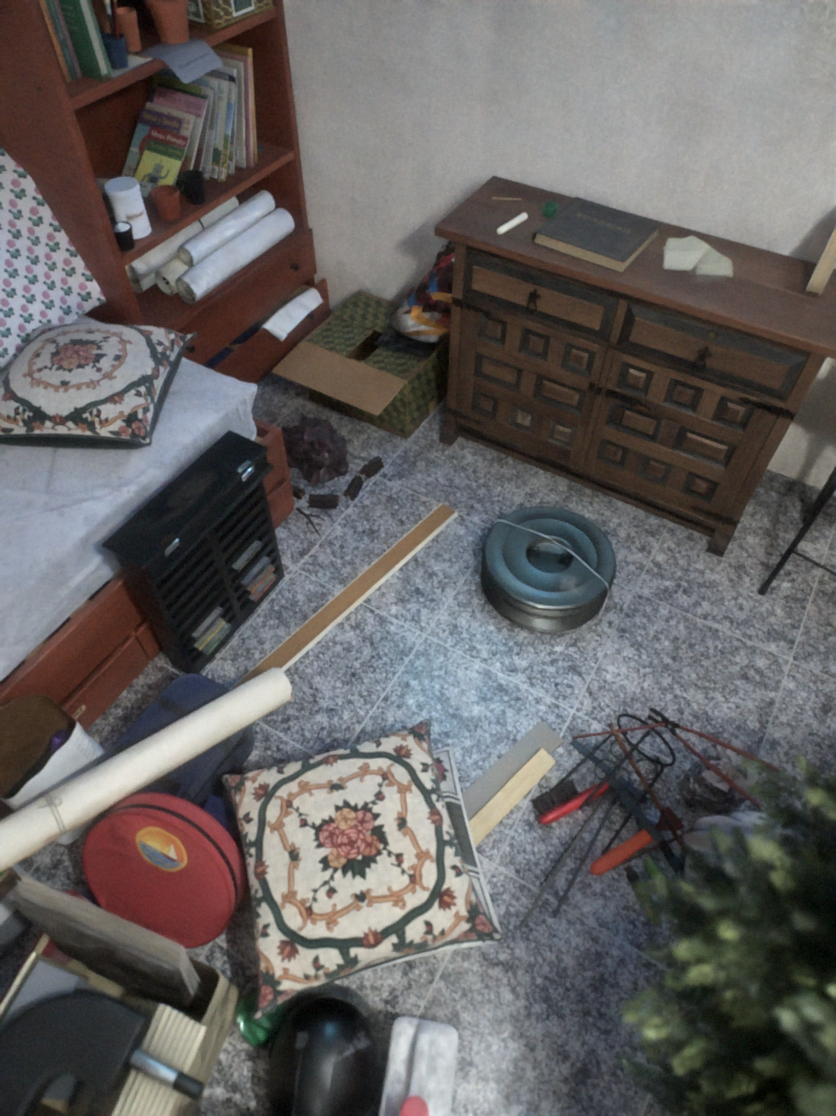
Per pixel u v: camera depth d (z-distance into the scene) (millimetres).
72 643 1756
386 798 1493
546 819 1748
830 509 2386
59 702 1804
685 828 1775
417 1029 1353
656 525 2368
